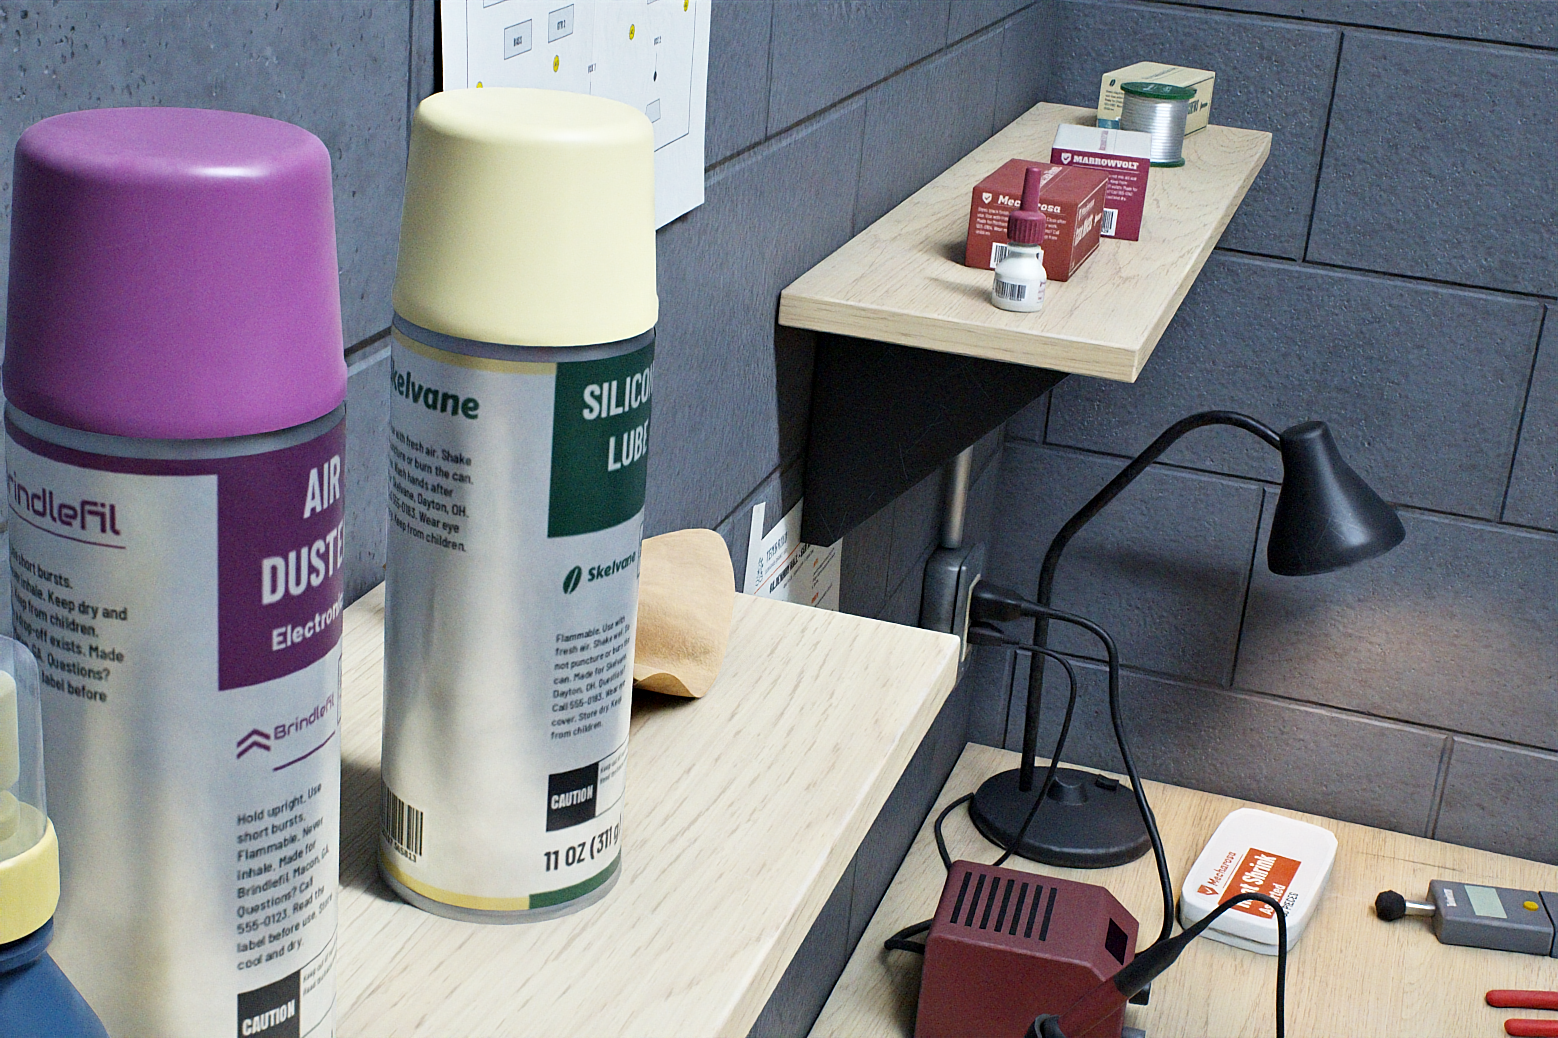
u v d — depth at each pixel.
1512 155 1.822
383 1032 0.516
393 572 0.549
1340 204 1.876
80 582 0.411
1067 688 2.091
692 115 0.999
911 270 1.266
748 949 0.563
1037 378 1.266
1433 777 2.010
